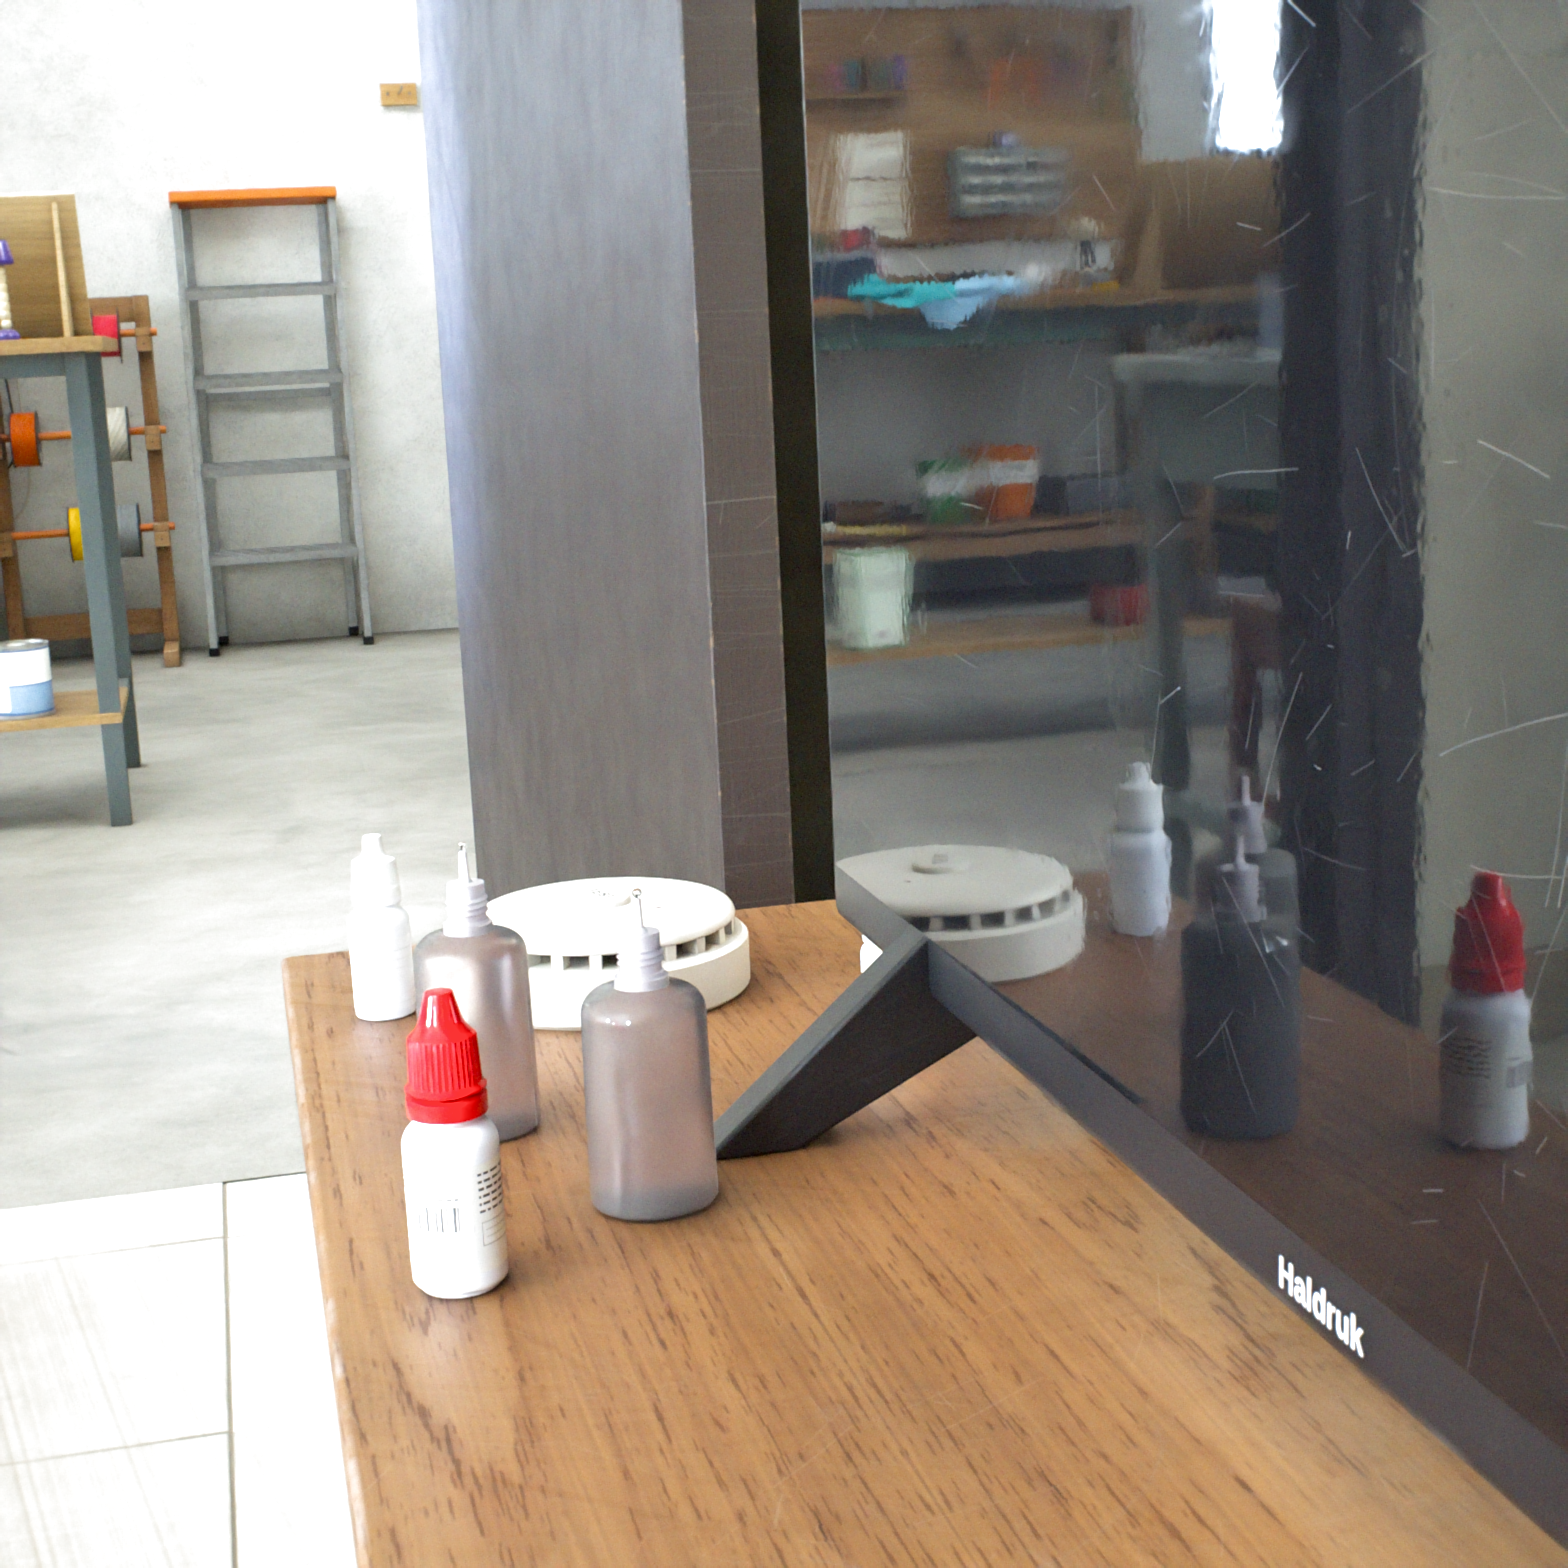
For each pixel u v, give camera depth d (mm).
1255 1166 467
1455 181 359
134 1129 2409
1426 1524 458
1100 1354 542
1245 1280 579
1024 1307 570
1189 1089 497
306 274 6294
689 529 1198
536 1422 520
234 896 3431
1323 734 421
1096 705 531
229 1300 1965
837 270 711
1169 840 496
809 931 936
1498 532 356
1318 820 426
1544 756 349
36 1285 2010
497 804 1982
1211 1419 507
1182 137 456
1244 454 442
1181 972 496
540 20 1458
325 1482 1637
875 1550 459
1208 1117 488
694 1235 625
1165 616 487
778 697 1194
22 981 3008
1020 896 596
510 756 1882
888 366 668
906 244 640
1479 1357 385
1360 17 382
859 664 728
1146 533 493
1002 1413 515
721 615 1177
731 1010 832
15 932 3271
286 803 4122
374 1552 466
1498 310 350
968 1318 565
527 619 1732
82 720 3937
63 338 3787
